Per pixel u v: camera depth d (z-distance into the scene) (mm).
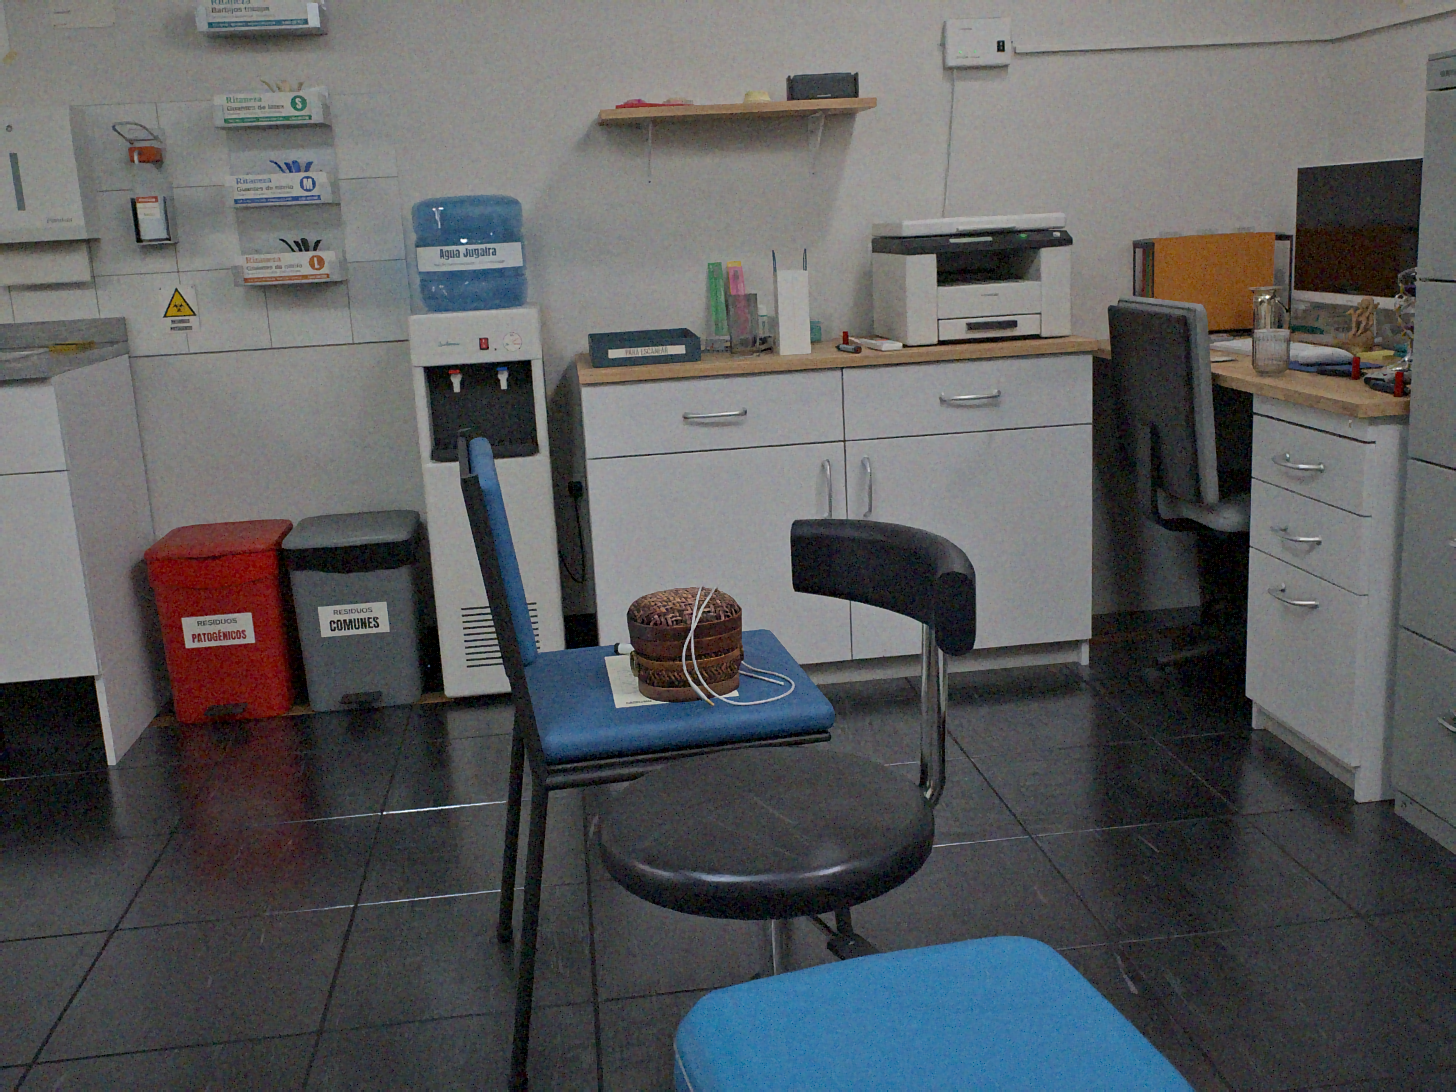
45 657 3118
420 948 2310
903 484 3363
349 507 3705
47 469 3035
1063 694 3336
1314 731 2773
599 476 3272
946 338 3368
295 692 3584
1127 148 3753
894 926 2299
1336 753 2698
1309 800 2689
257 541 3379
